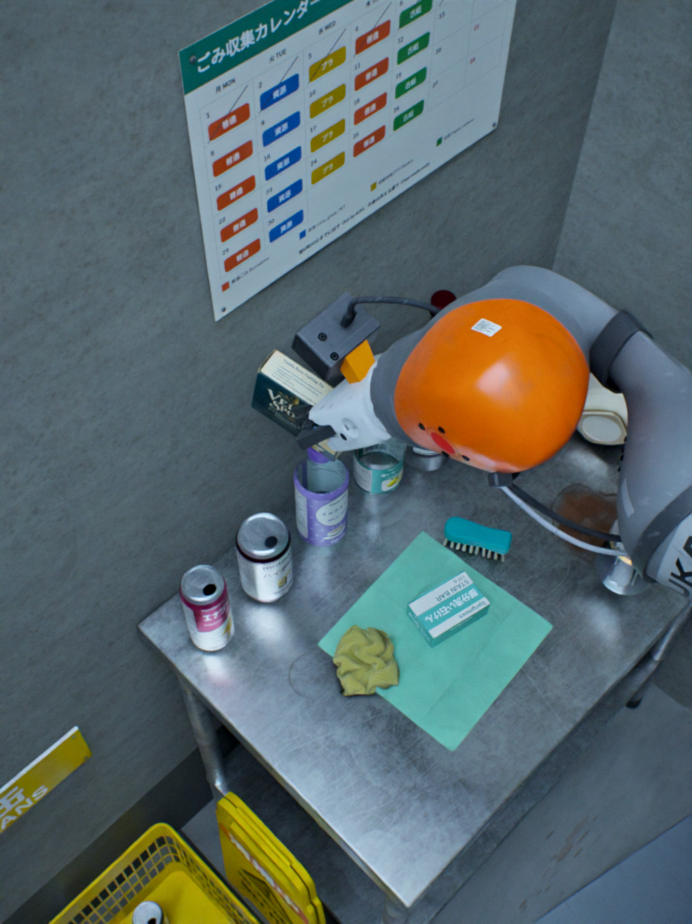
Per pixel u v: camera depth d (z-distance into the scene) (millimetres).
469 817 1178
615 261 1498
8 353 857
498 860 1926
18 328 848
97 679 1329
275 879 1433
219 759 1685
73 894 1739
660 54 1242
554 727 1238
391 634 1298
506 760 1215
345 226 1103
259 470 1304
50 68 719
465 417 752
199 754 1772
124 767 1569
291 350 1184
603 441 1447
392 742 1224
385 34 958
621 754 2042
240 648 1286
